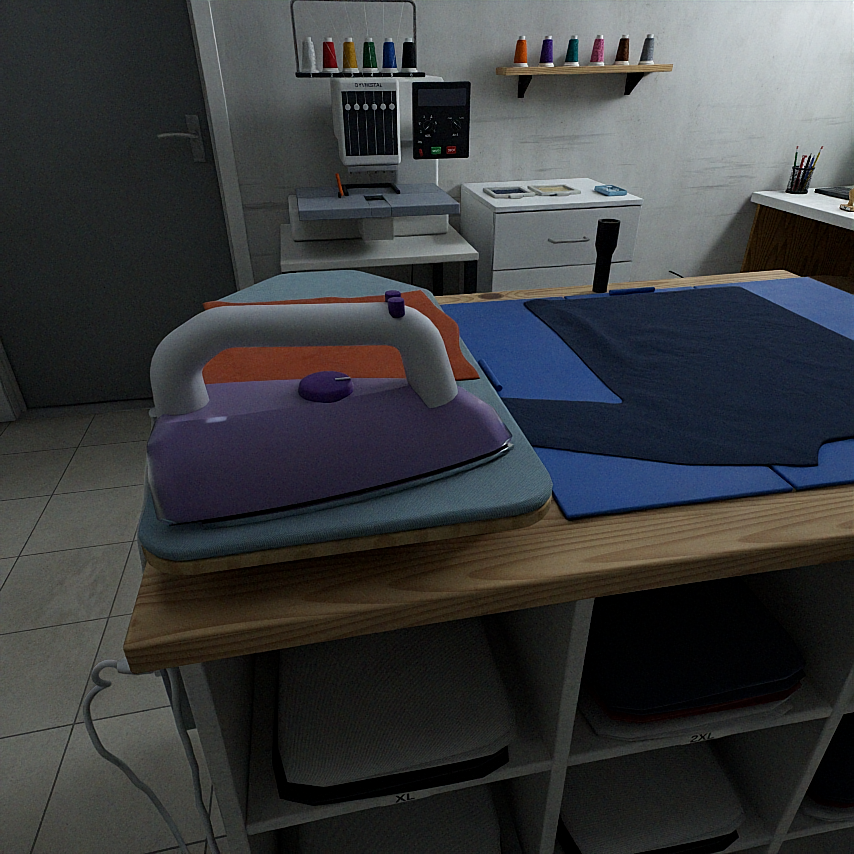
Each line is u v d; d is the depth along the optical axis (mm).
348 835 781
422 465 494
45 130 2169
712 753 899
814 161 2699
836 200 2507
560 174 2505
